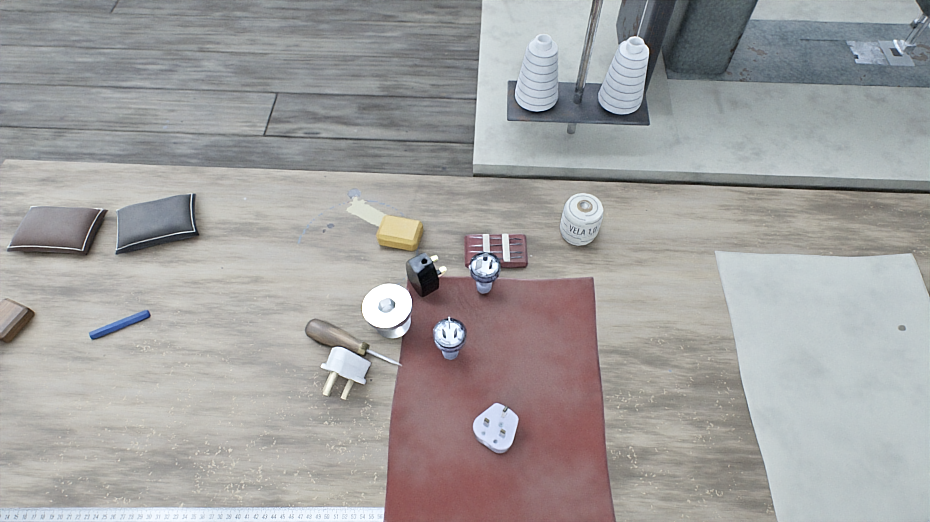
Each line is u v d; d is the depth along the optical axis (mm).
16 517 660
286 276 830
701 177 942
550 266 838
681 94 1029
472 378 747
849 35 1114
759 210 891
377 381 746
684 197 905
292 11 2433
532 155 953
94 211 862
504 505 666
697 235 867
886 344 771
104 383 746
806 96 1025
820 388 739
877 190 947
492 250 839
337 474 685
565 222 825
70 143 2036
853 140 969
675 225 877
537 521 657
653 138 972
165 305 806
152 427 715
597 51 1091
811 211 890
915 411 722
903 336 777
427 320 791
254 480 682
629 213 889
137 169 939
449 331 719
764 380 744
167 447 702
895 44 1076
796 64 1070
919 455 694
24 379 749
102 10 2440
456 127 2072
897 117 997
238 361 761
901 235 866
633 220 882
